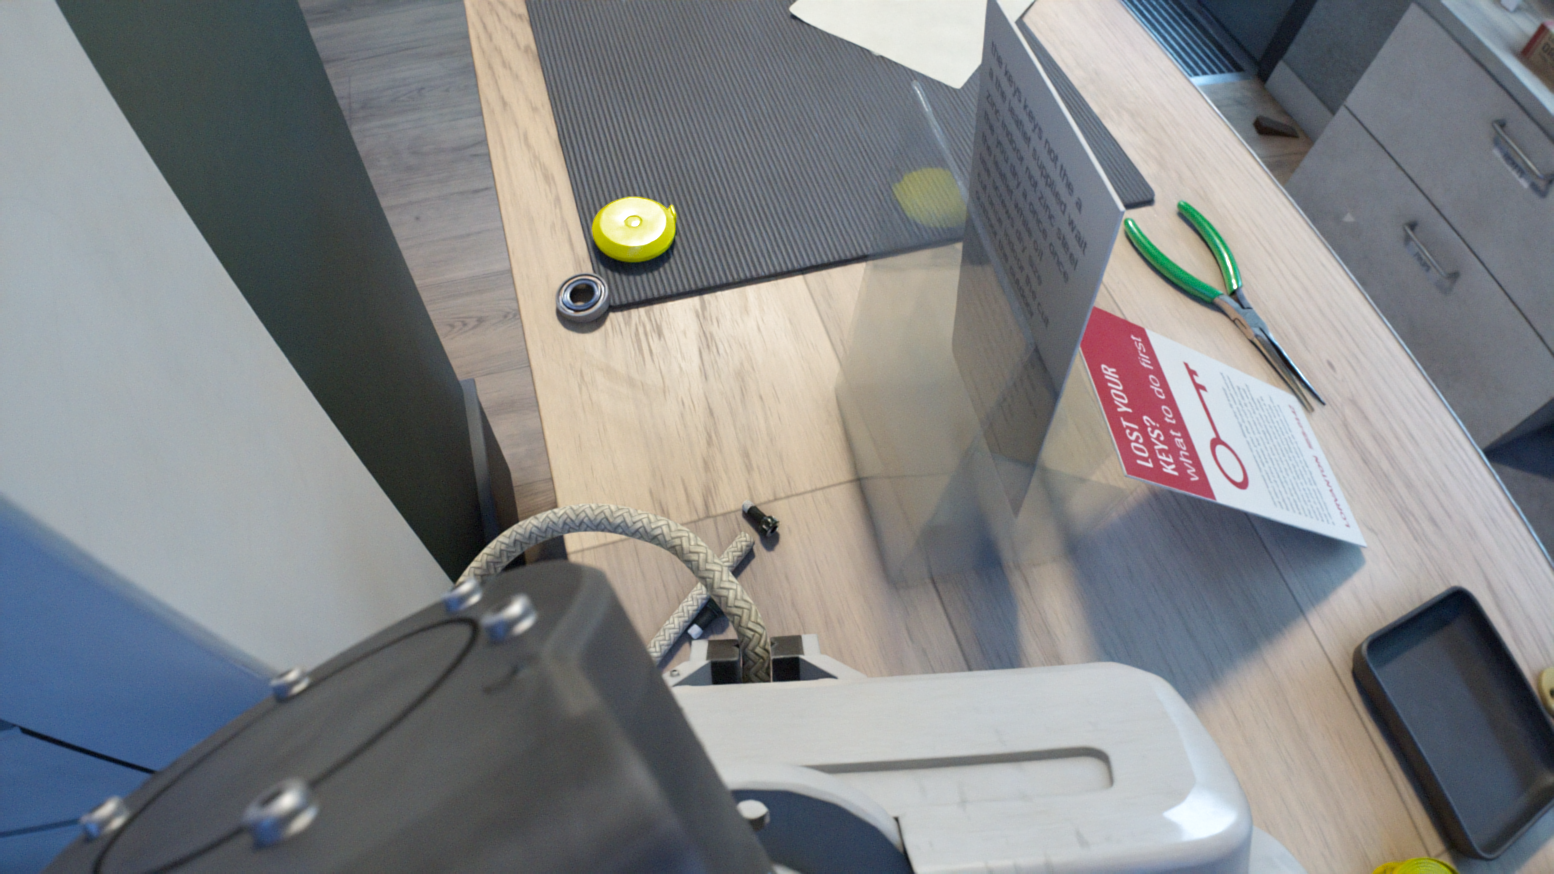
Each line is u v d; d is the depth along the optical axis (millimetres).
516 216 514
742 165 541
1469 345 1402
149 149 333
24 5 123
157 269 163
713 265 496
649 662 69
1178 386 392
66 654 139
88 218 138
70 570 117
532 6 622
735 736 179
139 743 188
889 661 383
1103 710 179
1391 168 1479
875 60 606
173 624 142
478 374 1537
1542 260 1228
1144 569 413
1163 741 164
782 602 395
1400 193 1473
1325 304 513
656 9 626
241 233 430
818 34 619
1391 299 1548
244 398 196
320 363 528
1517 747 366
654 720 63
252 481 190
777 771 142
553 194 525
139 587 132
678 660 378
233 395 190
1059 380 280
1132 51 641
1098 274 228
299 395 238
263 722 77
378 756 51
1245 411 420
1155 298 506
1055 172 240
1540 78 1187
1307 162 1669
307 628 203
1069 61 627
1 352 107
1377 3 1758
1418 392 481
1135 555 417
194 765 74
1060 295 260
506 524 1197
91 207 139
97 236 140
